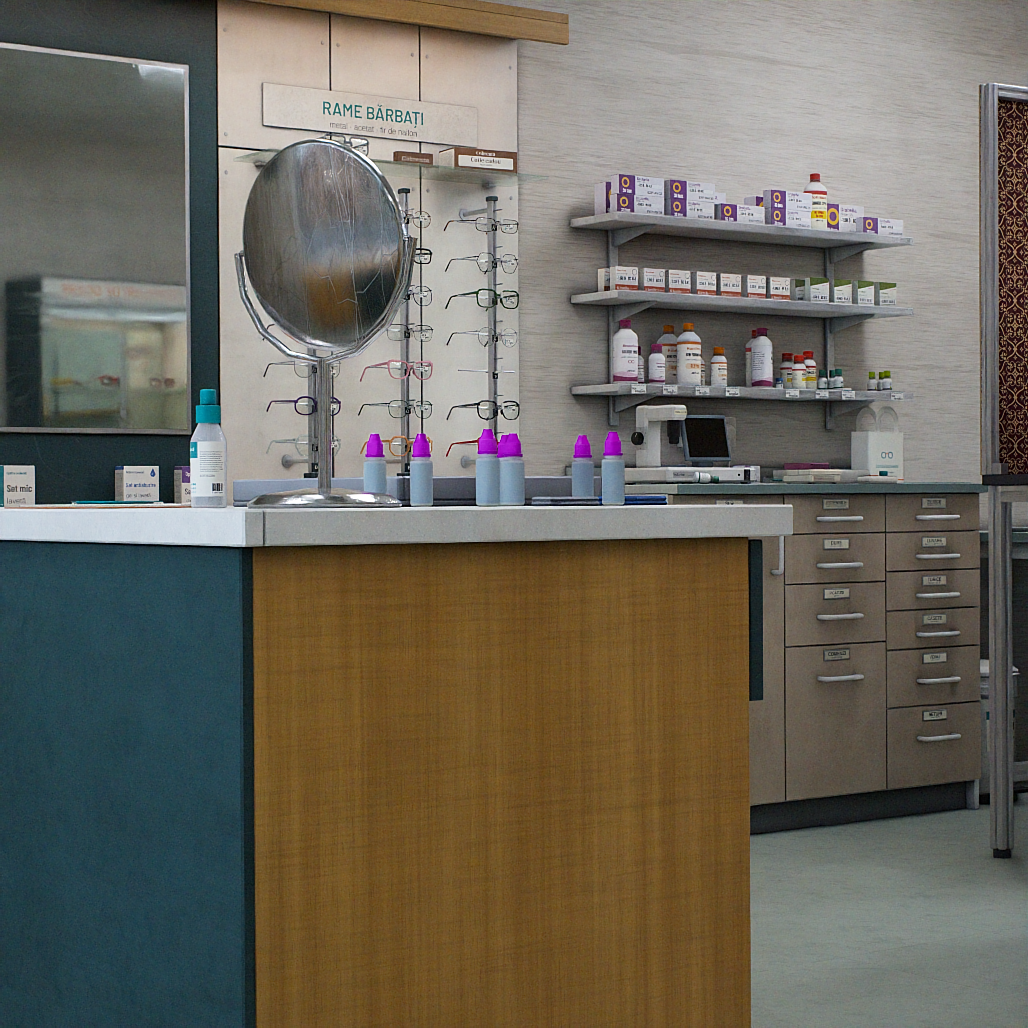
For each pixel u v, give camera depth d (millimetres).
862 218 6247
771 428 6284
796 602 5745
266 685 1827
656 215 5779
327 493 1946
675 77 6077
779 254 6300
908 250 6598
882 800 5993
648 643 2062
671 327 5969
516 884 1975
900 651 5964
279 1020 1835
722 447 5832
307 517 1826
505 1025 1968
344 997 1871
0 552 2213
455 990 1937
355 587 1877
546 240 5823
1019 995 3867
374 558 1888
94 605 2037
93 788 2042
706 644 2103
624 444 5976
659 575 2069
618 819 2041
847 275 6454
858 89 6478
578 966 2015
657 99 6040
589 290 5906
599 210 5833
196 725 1877
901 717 5966
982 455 5342
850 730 5857
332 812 1864
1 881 2218
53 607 2111
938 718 6046
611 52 5947
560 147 5849
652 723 2065
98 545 2029
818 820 5856
